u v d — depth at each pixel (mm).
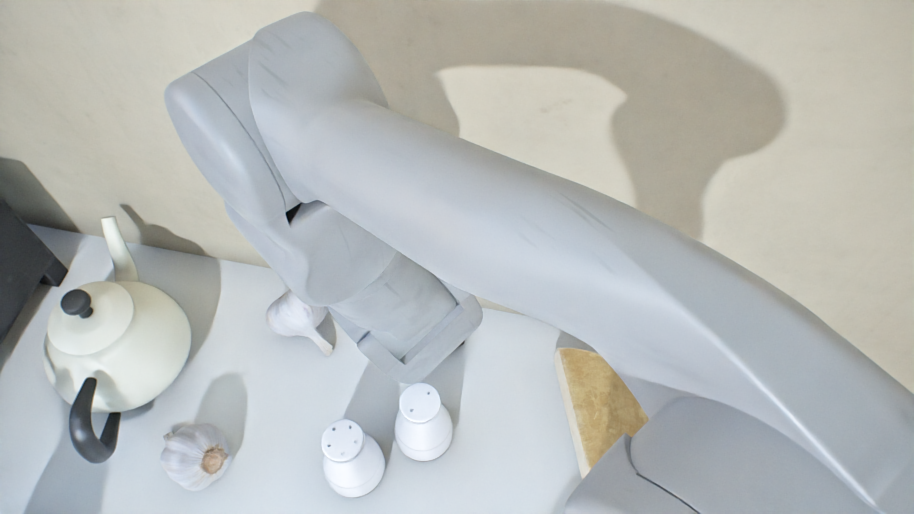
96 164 635
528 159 502
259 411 655
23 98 572
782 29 372
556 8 390
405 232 193
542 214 163
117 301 602
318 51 262
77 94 552
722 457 150
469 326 519
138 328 611
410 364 489
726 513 141
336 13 426
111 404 611
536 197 166
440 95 466
